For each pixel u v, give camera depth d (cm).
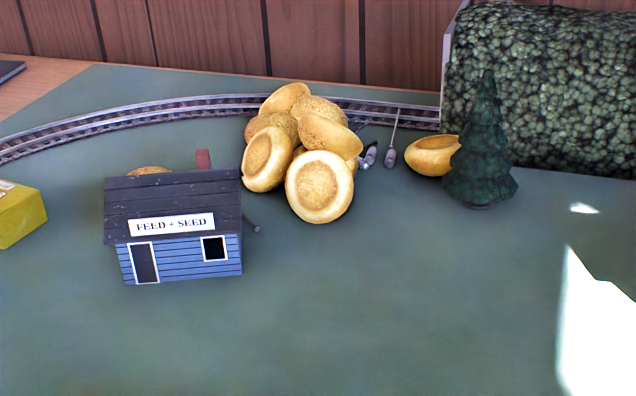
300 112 84.6
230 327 60.2
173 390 54.5
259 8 105.2
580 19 76.9
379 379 54.3
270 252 69.2
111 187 64.2
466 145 69.9
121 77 111.1
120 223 62.9
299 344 58.0
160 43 114.4
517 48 76.8
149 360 57.4
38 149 89.9
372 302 62.0
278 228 72.7
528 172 79.6
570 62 75.4
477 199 70.8
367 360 56.1
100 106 101.8
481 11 80.8
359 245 69.4
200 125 94.6
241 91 103.7
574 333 57.4
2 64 115.8
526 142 79.6
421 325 59.2
